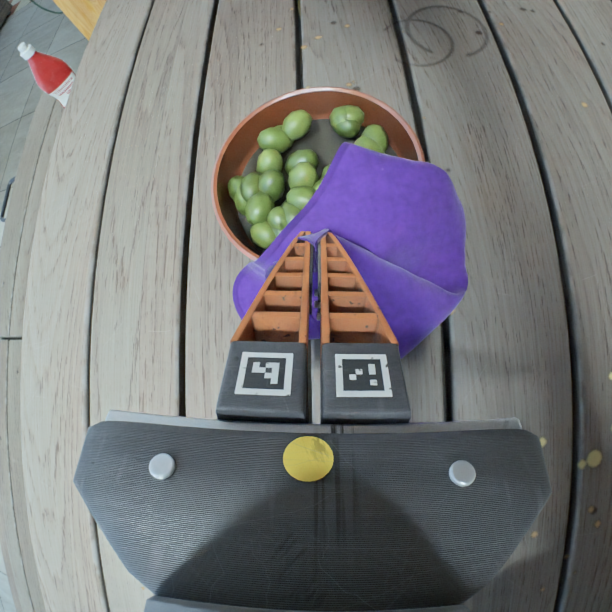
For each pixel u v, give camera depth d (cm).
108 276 24.2
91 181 26.1
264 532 5.7
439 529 5.6
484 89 21.3
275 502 6.2
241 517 6.0
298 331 10.9
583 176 19.1
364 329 10.7
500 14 22.1
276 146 19.9
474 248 19.8
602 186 18.7
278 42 25.1
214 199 19.1
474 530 5.5
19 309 63.0
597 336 17.5
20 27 168.9
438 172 17.0
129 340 23.0
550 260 18.8
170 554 5.4
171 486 6.4
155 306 23.0
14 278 65.0
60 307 24.6
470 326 19.2
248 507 6.1
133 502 6.1
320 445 7.1
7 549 55.3
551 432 17.3
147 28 28.8
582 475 16.4
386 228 16.7
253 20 26.1
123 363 22.8
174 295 22.9
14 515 56.4
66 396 23.3
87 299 24.3
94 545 21.2
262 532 5.7
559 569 15.5
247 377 8.7
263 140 19.6
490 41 21.8
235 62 25.5
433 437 7.1
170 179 24.5
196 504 6.1
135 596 20.0
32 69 52.6
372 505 6.1
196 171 24.2
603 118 19.3
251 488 6.4
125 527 5.7
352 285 12.3
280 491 6.4
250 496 6.3
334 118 19.4
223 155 19.7
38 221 26.7
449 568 5.1
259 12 26.2
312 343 20.7
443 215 17.4
